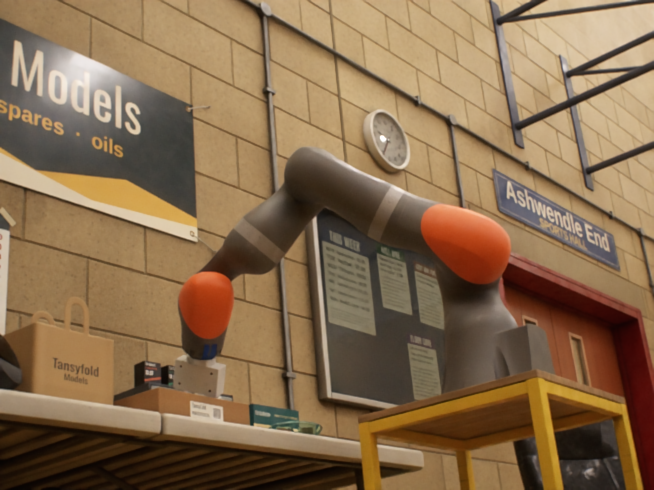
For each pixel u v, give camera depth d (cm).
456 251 215.3
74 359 197.4
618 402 212.5
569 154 629.0
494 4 608.1
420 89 499.3
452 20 555.9
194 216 338.9
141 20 351.8
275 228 224.7
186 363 231.8
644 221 699.5
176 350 313.8
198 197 344.7
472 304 218.8
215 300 223.3
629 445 209.7
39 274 282.2
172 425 194.3
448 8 556.8
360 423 208.9
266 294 356.4
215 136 362.5
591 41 735.8
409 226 220.6
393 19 500.7
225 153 363.8
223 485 268.4
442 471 407.8
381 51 480.4
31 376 188.6
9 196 282.7
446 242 215.9
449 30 548.5
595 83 712.3
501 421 220.2
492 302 220.3
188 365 231.7
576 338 591.9
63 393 192.8
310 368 362.3
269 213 226.1
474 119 537.1
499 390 189.3
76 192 301.5
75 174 303.4
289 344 354.0
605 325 629.4
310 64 427.5
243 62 390.3
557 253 565.7
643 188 722.4
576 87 678.6
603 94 718.4
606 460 380.3
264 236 224.0
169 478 245.0
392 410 204.2
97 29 332.3
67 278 289.5
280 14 421.7
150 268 316.3
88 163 309.0
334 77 439.4
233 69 383.9
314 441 225.5
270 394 341.2
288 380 348.2
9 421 172.7
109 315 297.3
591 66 656.9
